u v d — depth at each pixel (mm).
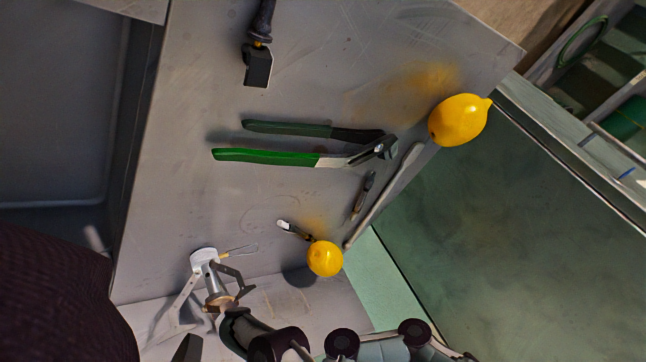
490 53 398
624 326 502
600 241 520
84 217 423
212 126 296
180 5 212
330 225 568
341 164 407
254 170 368
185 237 406
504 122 626
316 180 440
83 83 326
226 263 505
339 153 417
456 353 131
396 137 416
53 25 281
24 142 344
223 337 134
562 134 628
